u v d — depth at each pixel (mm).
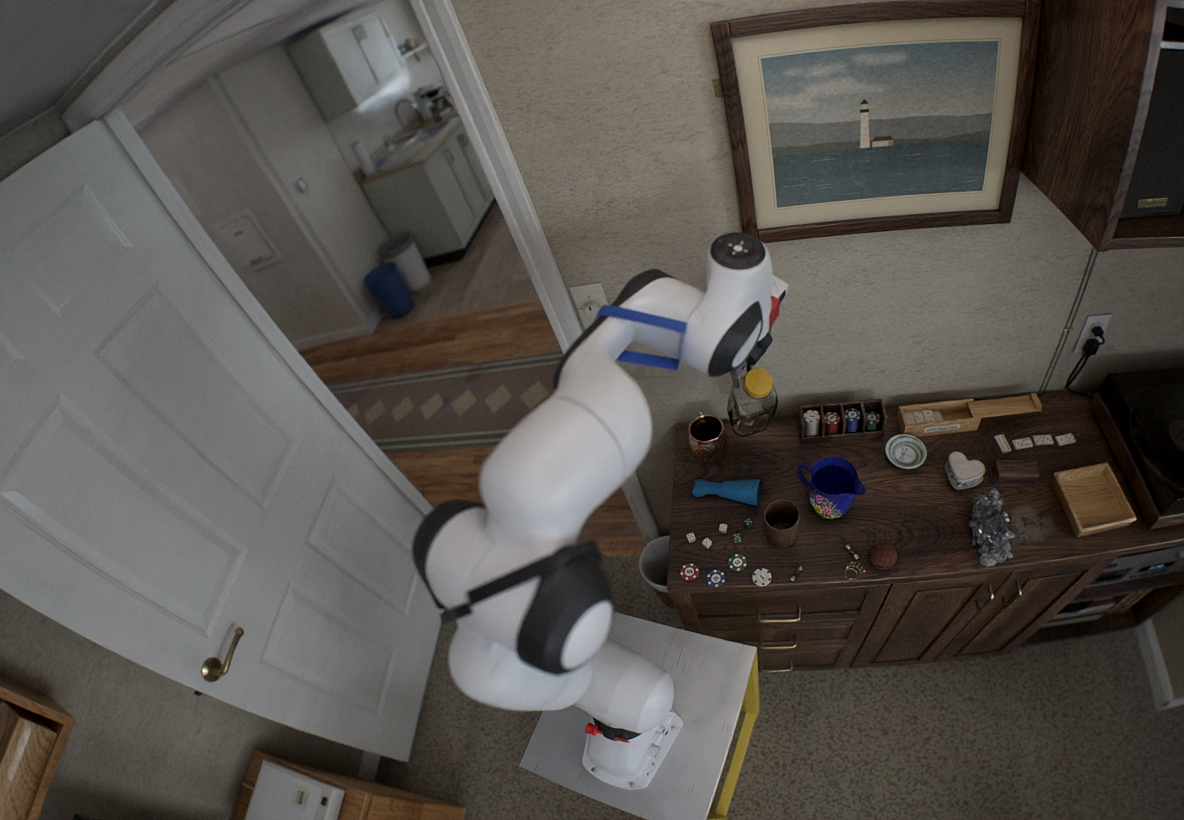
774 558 1037
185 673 973
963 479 952
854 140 749
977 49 585
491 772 1590
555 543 446
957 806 1095
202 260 1203
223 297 1230
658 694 639
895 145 737
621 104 786
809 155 786
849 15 597
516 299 3523
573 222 972
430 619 1974
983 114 656
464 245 4117
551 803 1472
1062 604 964
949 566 894
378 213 3946
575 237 997
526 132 845
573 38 712
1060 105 539
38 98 679
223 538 1165
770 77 703
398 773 1654
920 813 1125
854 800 1220
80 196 832
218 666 1057
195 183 2953
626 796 848
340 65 3066
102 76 754
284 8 1630
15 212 688
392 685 1683
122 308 943
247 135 2713
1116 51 388
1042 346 971
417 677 1826
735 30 651
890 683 1411
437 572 473
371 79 3406
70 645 822
